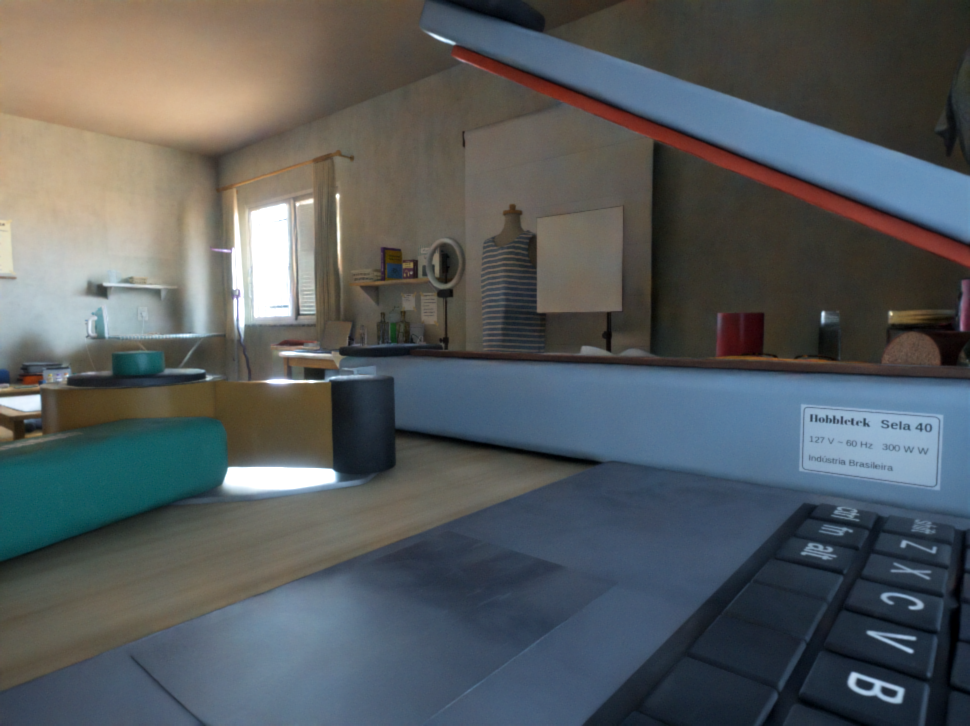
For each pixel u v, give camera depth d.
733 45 2.685
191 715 0.099
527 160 3.302
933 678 0.107
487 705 0.101
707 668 0.107
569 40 3.222
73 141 4.895
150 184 5.355
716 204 2.776
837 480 0.258
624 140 2.923
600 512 0.202
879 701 0.098
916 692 0.100
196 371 0.344
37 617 0.175
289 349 4.481
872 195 0.267
